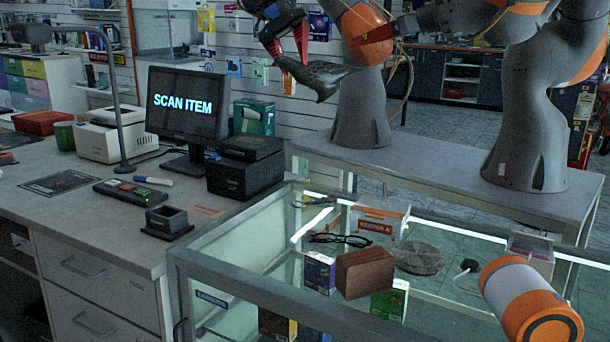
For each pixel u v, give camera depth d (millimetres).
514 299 663
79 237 1027
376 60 1442
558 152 1199
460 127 5682
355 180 3238
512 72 1169
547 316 622
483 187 1237
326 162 1513
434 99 7014
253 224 1221
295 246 1414
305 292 816
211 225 1052
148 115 1456
